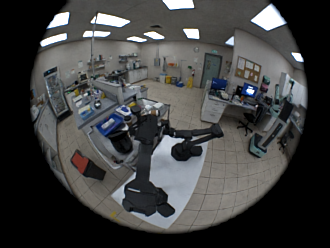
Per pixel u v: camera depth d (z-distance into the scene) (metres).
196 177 0.368
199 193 0.432
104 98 0.942
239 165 0.651
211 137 0.478
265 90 1.153
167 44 4.163
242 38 1.068
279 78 0.691
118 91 0.832
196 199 0.345
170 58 4.468
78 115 0.505
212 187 0.472
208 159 0.968
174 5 0.886
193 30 2.155
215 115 1.625
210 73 3.990
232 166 0.698
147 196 0.085
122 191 0.196
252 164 0.509
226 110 2.022
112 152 0.361
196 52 3.762
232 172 0.590
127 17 1.185
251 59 1.172
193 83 4.536
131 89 1.313
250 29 0.705
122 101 0.922
